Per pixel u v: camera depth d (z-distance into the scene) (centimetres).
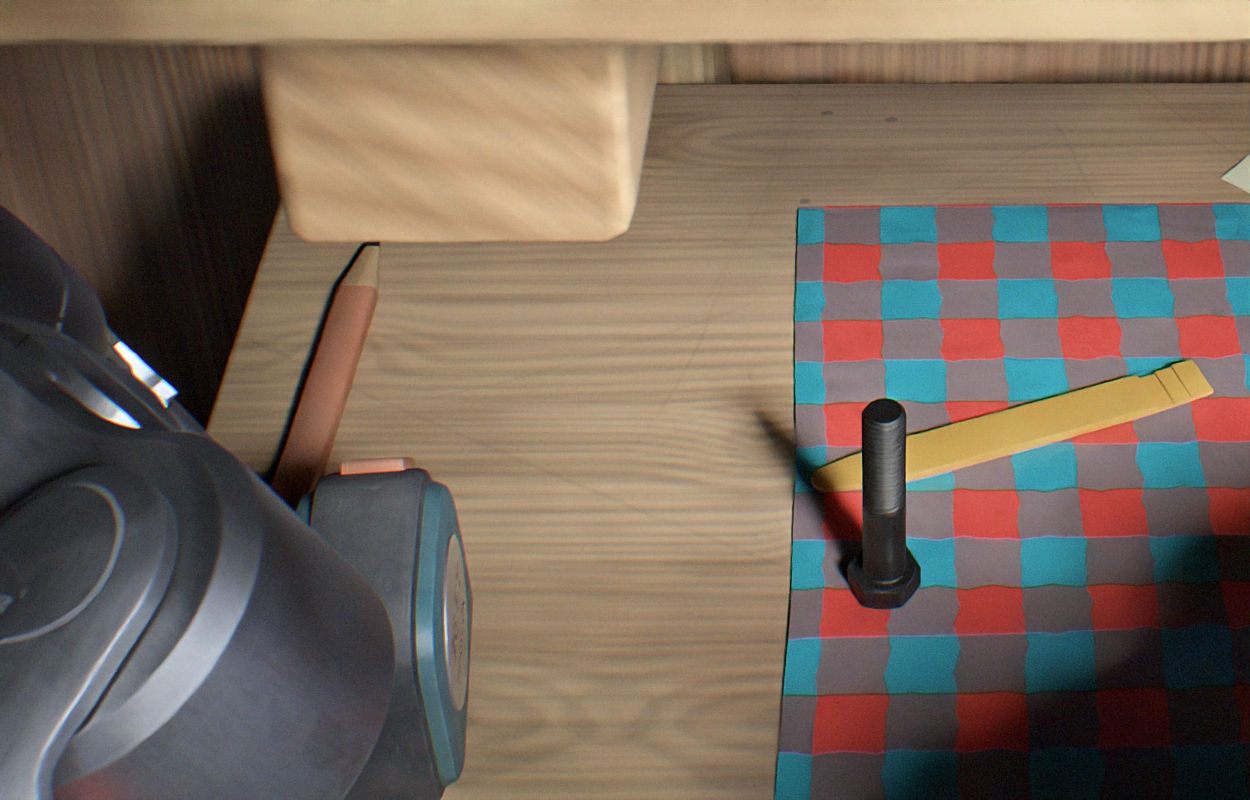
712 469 67.4
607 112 23.7
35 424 33.1
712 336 72.1
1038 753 59.2
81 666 29.3
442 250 75.1
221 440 67.6
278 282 73.5
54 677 29.2
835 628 62.3
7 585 30.1
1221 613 62.9
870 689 60.8
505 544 64.7
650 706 60.2
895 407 60.0
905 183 78.7
